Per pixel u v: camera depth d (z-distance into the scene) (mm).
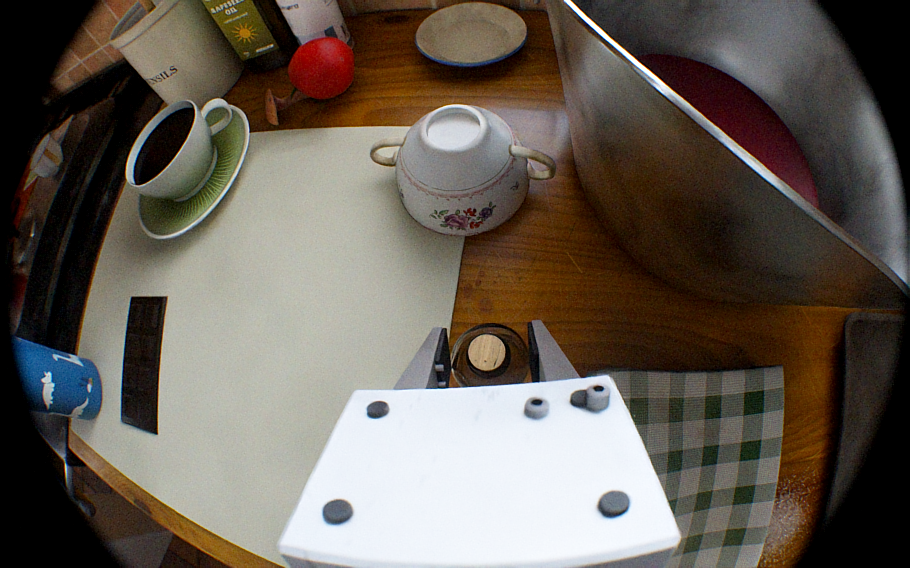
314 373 272
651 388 220
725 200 121
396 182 314
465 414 96
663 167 141
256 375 276
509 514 63
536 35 359
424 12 391
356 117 345
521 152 260
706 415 222
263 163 340
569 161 306
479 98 336
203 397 274
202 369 282
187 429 266
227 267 309
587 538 54
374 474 76
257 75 393
